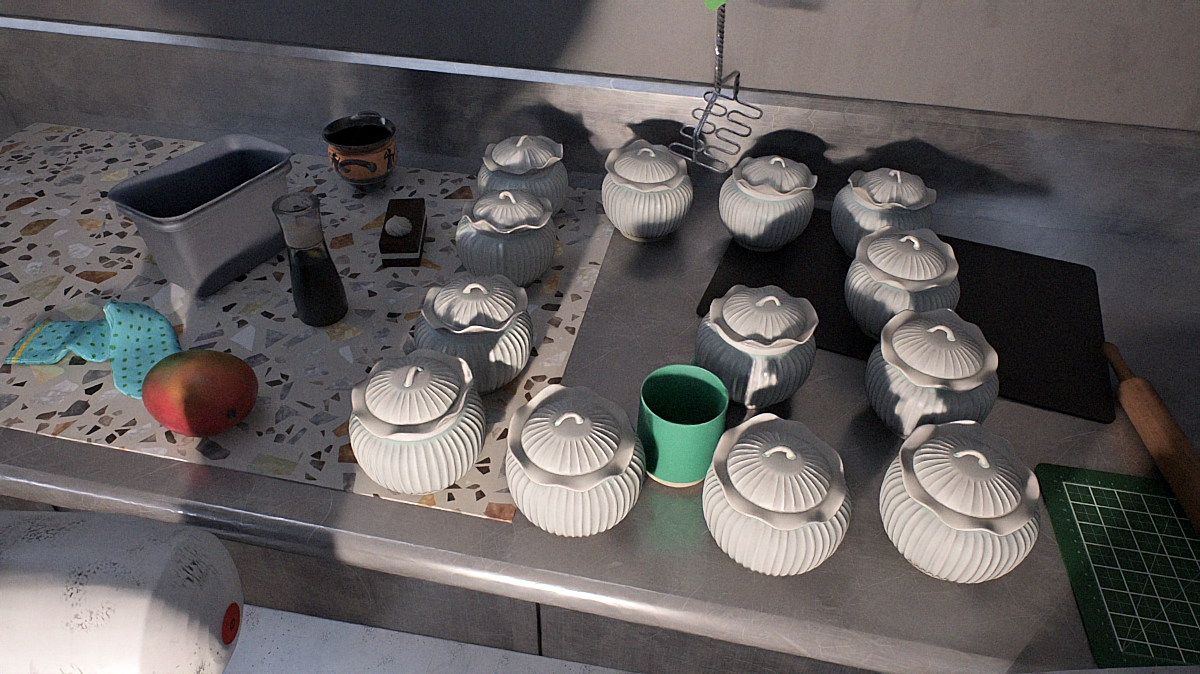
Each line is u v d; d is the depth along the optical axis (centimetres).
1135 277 112.2
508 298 86.6
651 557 75.1
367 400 75.0
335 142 123.7
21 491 81.7
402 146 137.2
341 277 108.4
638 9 116.9
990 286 109.3
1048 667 67.4
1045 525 78.8
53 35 137.6
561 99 125.5
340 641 75.1
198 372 81.1
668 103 122.2
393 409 73.3
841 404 91.4
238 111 139.7
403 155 136.5
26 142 137.2
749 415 89.8
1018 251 116.1
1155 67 107.6
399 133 135.7
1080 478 83.1
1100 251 117.2
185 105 141.2
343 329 99.9
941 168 119.8
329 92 133.4
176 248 97.9
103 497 80.0
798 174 108.8
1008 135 114.6
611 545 76.0
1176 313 105.9
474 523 77.7
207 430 81.8
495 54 126.0
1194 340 101.6
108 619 36.2
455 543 75.9
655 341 99.5
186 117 142.8
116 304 94.4
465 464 76.6
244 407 84.0
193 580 38.8
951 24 109.4
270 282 107.2
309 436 85.8
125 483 80.8
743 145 124.0
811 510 66.8
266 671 72.8
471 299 85.1
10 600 36.0
